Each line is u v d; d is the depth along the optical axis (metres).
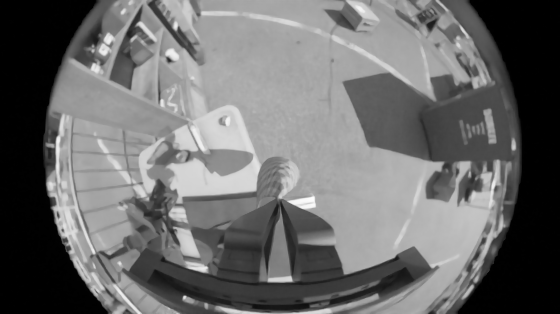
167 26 0.644
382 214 1.258
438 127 1.079
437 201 1.298
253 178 0.514
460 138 0.770
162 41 0.657
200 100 1.062
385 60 1.397
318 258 0.053
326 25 1.398
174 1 0.572
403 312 1.078
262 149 1.261
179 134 0.514
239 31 1.346
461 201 1.329
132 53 0.385
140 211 0.205
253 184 0.513
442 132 1.033
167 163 0.504
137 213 0.202
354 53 1.376
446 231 1.273
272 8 1.396
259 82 1.303
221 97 1.280
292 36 1.360
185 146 0.512
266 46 1.337
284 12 1.394
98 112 0.235
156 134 0.712
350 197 1.259
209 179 0.508
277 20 1.376
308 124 1.291
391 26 1.490
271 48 1.337
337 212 1.246
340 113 1.310
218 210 0.456
